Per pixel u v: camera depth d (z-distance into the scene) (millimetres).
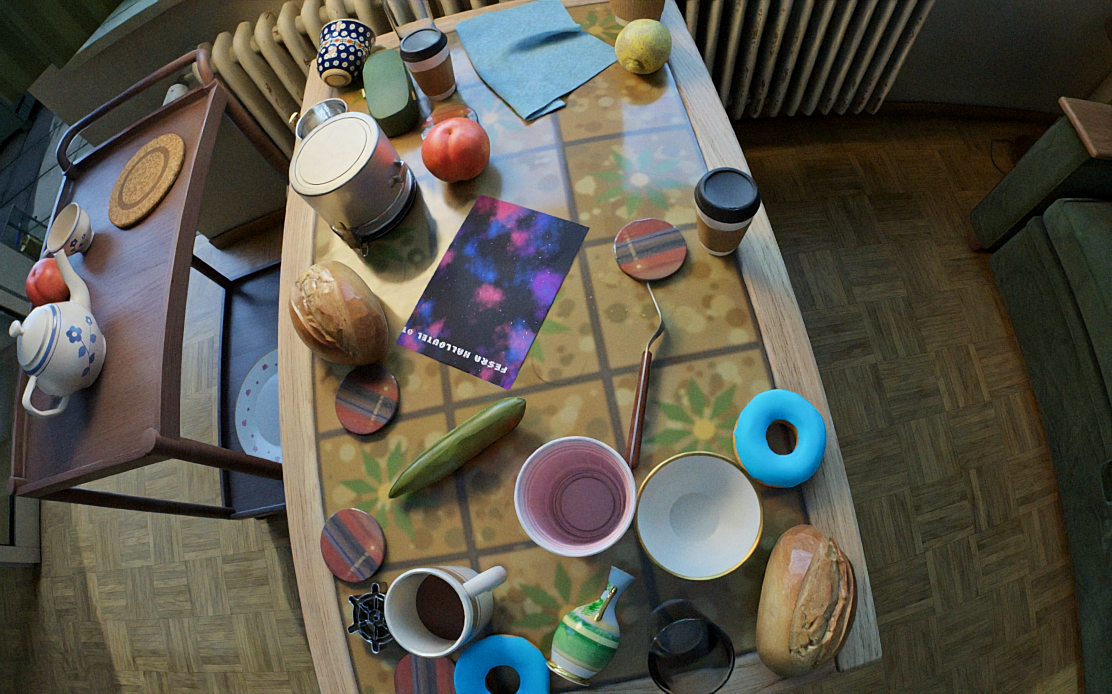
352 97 665
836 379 1260
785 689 507
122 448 499
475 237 607
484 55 668
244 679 1084
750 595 528
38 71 405
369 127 505
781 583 466
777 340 582
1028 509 1193
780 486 524
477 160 581
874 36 966
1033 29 1036
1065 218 907
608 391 570
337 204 515
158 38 629
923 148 1422
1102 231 878
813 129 1422
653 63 627
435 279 596
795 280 1313
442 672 498
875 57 1060
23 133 1581
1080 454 1033
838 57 1066
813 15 935
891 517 1192
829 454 557
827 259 1327
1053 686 1088
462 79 667
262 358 1116
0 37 315
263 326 1151
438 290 593
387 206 569
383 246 607
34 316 409
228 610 1122
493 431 524
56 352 431
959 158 1421
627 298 592
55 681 1025
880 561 1171
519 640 493
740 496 522
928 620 1139
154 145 591
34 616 1068
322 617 514
